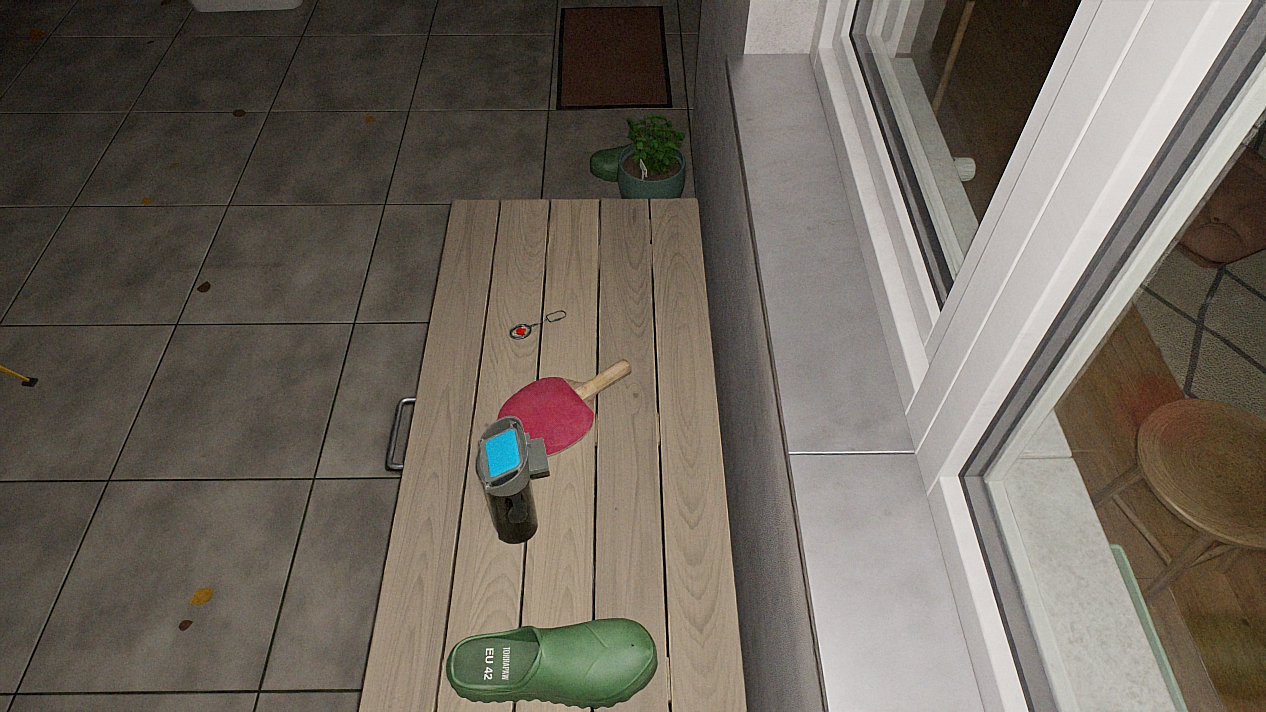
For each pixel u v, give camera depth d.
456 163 2.762
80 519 1.941
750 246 1.563
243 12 3.367
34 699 1.687
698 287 1.631
